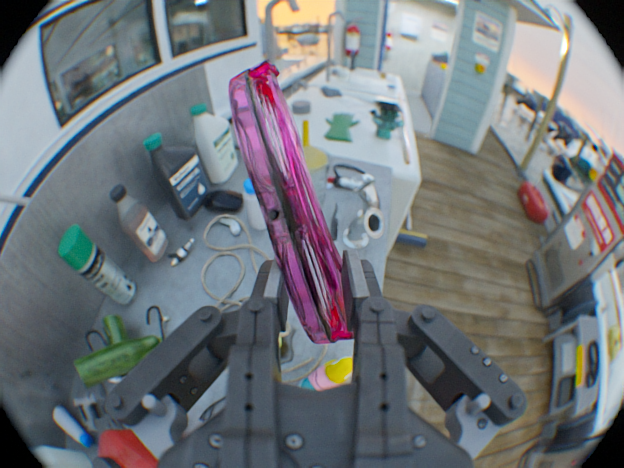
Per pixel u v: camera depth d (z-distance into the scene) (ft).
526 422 1.982
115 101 2.116
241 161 2.105
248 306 0.251
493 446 1.942
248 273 1.383
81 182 0.866
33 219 0.518
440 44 8.834
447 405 0.179
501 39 3.550
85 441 0.379
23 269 0.442
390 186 1.884
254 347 0.191
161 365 0.171
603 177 1.660
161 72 2.737
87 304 1.012
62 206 0.746
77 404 0.490
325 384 0.816
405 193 2.603
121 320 1.011
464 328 3.752
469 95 6.168
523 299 3.958
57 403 0.430
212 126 1.516
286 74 7.043
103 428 0.522
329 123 3.128
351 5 4.883
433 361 0.238
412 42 9.506
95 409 0.605
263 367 0.171
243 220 1.642
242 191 1.835
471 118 6.879
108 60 6.582
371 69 6.907
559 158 5.955
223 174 1.851
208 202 1.632
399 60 10.879
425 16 7.608
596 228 2.037
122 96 2.204
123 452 0.338
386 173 1.996
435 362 0.236
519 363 3.007
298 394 0.168
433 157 7.406
